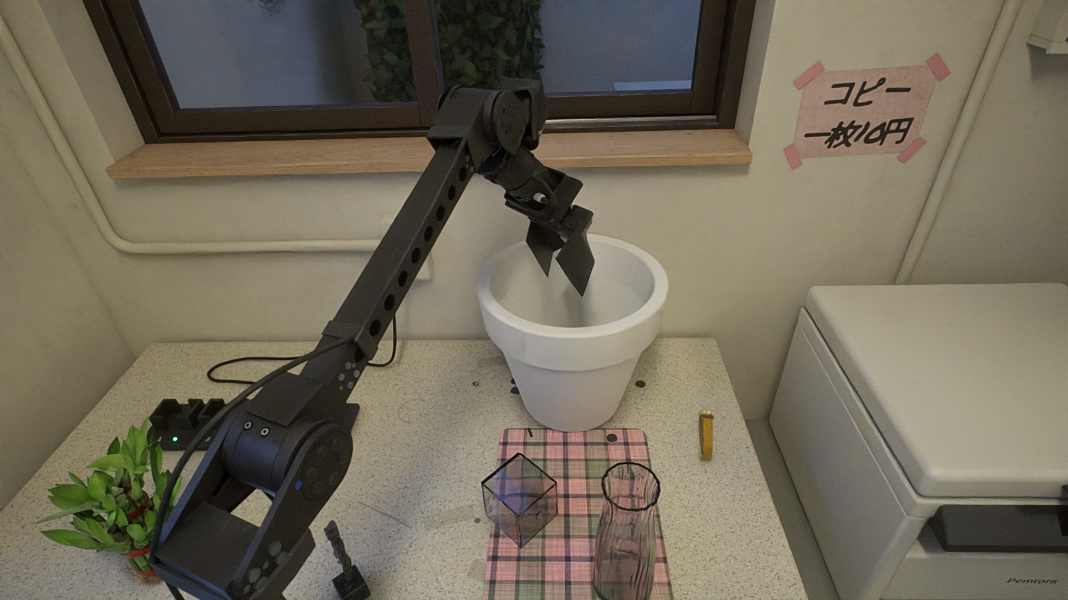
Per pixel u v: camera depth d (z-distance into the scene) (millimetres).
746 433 969
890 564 781
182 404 1053
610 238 1000
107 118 996
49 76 929
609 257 1001
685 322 1176
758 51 906
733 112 1016
